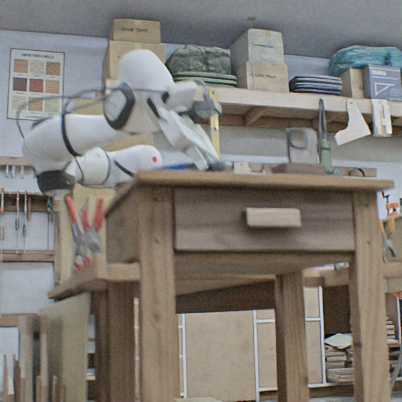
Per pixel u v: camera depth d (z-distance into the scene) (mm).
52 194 1729
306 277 1749
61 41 5132
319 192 1351
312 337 4544
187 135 1253
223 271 1565
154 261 1235
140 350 1210
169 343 1215
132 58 1386
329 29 5164
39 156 1599
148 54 1391
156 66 1375
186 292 2651
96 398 1743
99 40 5220
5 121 4903
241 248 1282
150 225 1245
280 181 1282
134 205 1297
